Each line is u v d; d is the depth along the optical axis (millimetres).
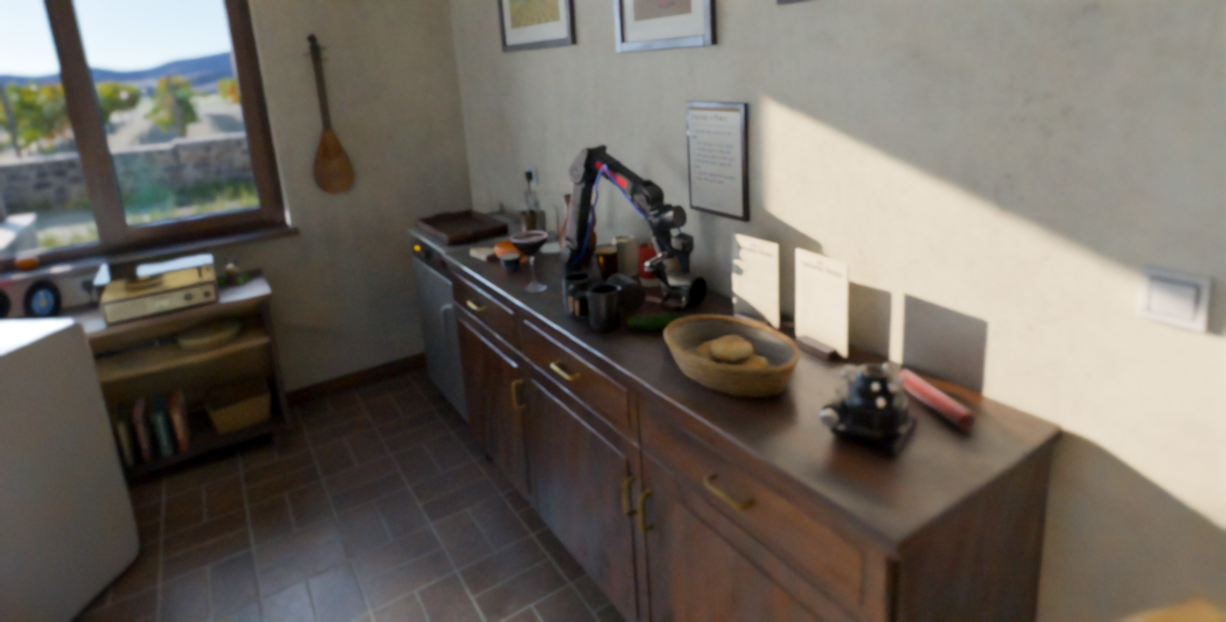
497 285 2082
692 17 1798
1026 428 1149
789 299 1686
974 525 1054
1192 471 1020
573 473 1821
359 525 2321
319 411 3134
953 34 1215
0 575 1771
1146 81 984
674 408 1315
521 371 2037
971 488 1006
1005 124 1165
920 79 1285
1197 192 956
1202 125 939
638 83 2080
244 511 2437
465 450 2736
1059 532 1209
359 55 3137
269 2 2901
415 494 2471
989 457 1077
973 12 1178
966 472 1043
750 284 1643
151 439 2666
